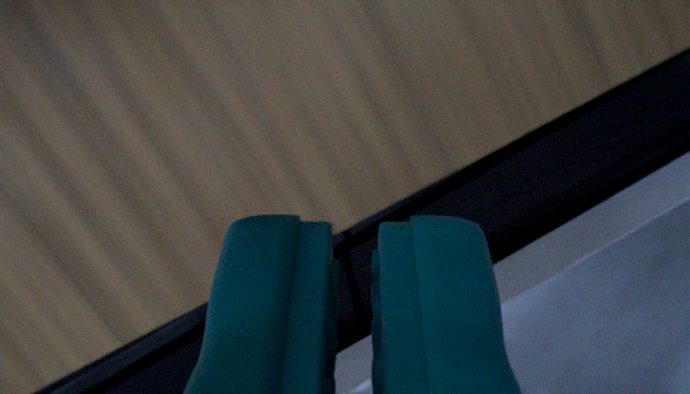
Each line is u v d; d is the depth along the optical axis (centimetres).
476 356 7.1
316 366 7.1
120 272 33.7
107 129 31.4
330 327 7.8
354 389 31.9
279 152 32.6
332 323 7.8
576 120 43.9
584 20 31.9
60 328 34.4
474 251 8.6
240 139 32.2
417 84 32.1
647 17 32.1
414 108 32.5
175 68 30.9
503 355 7.3
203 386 6.8
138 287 34.1
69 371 35.2
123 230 33.1
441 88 32.3
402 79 32.0
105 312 34.3
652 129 39.3
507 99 32.8
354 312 40.2
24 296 33.7
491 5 31.3
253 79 31.4
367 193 33.6
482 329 7.6
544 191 40.0
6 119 30.9
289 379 6.9
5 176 31.7
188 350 45.9
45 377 35.2
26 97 30.6
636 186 32.7
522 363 32.3
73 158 31.7
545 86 32.8
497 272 33.0
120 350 50.5
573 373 32.7
